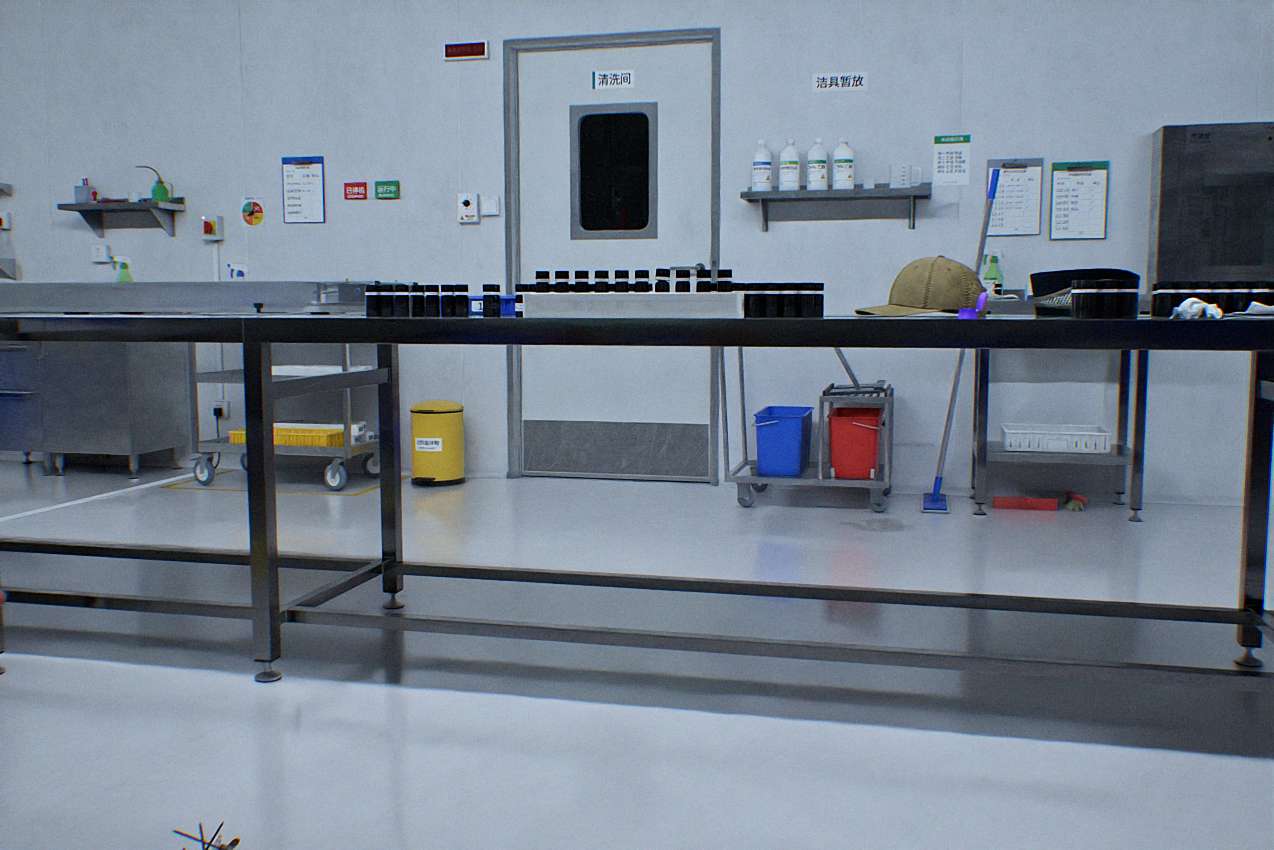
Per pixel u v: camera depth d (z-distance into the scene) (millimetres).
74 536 4254
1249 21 4697
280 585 3514
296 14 5687
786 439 4767
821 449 4693
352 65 5642
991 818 1924
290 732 2312
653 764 2150
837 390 4771
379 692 2549
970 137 4995
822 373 5244
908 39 5017
